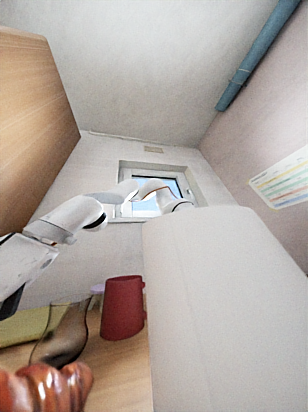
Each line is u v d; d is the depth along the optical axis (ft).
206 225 0.404
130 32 2.150
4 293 0.492
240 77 2.536
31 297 1.199
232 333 0.254
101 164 2.785
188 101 3.193
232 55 2.492
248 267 0.317
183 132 4.002
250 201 2.500
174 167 3.466
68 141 2.643
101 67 2.517
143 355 0.505
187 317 0.300
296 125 1.856
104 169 2.688
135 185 1.592
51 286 1.279
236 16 2.078
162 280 0.386
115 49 2.313
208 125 3.840
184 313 0.307
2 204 1.275
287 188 1.928
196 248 0.371
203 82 2.856
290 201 1.885
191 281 0.332
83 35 2.144
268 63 2.264
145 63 2.509
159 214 2.411
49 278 1.318
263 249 0.354
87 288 1.322
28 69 1.539
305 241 1.721
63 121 2.411
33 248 0.610
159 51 2.374
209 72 2.704
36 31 2.074
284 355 0.225
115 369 0.451
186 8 1.977
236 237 0.370
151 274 0.440
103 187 2.332
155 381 0.316
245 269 0.315
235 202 2.784
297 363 0.218
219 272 0.320
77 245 1.583
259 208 2.327
